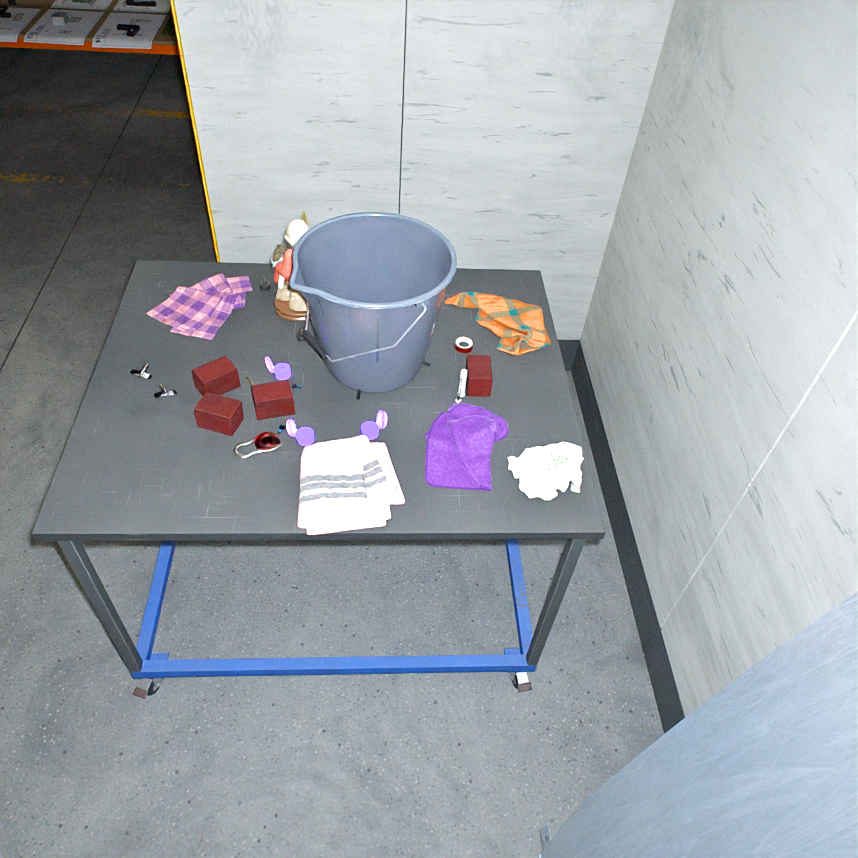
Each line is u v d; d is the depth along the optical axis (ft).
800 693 2.420
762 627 4.420
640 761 3.376
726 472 4.887
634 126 6.560
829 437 3.786
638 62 6.149
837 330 3.728
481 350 5.349
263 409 4.687
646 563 6.302
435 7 5.768
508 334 5.385
